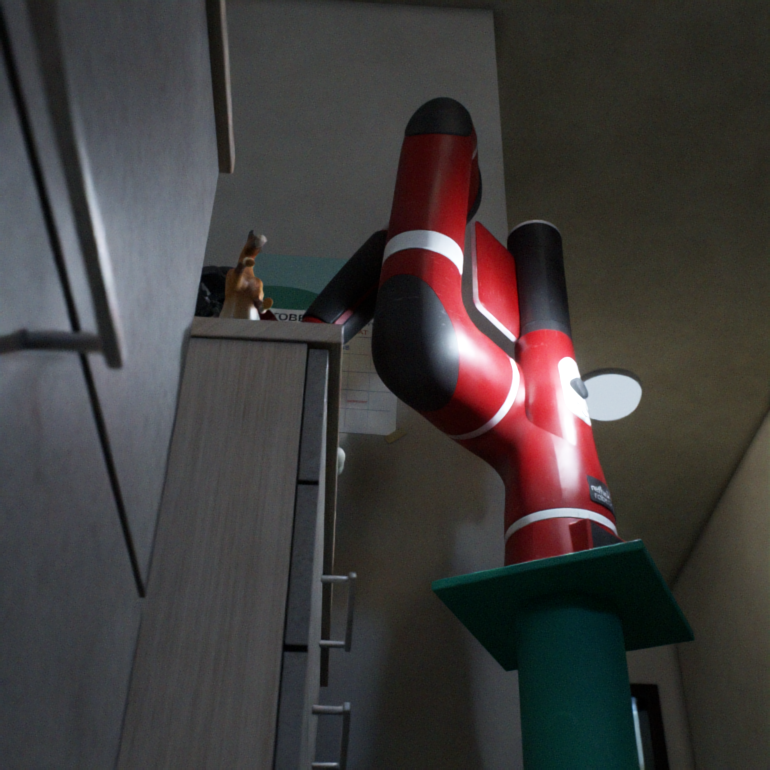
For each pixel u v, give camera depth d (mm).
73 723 558
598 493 1321
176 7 750
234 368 964
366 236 2242
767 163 3126
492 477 1897
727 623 4345
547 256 1590
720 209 3266
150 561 760
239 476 895
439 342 1361
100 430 597
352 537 1809
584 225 3329
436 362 1360
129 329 648
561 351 1480
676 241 3372
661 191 3216
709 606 4566
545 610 1231
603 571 1197
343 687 1650
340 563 1778
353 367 2028
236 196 2294
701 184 3192
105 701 634
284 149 2393
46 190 463
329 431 1091
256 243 1288
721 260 3432
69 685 545
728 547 4377
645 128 3039
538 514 1299
